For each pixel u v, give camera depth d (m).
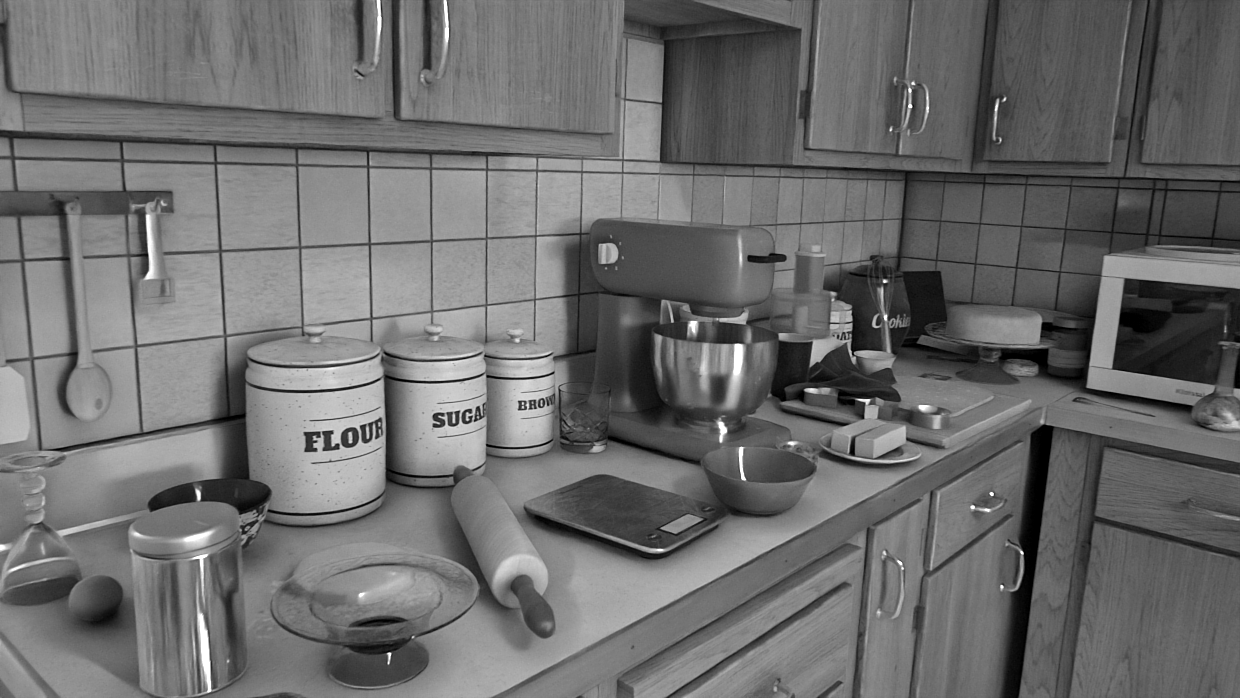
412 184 1.373
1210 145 1.874
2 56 0.718
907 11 1.811
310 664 0.819
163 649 0.751
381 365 1.179
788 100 1.601
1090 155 2.024
